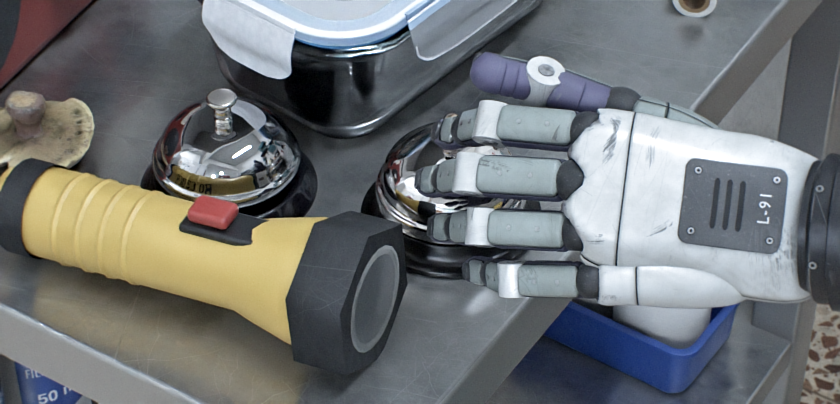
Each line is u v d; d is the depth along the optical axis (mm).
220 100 969
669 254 833
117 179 1017
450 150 960
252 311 907
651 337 1411
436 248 962
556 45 1094
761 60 1119
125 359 926
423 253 965
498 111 862
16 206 948
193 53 1091
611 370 1443
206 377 918
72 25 1110
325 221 898
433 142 965
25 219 947
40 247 951
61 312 949
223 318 945
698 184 831
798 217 830
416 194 953
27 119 1003
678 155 834
